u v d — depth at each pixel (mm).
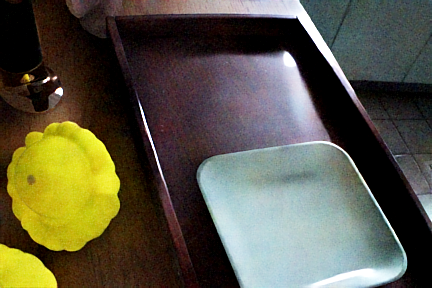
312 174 319
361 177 311
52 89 302
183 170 296
